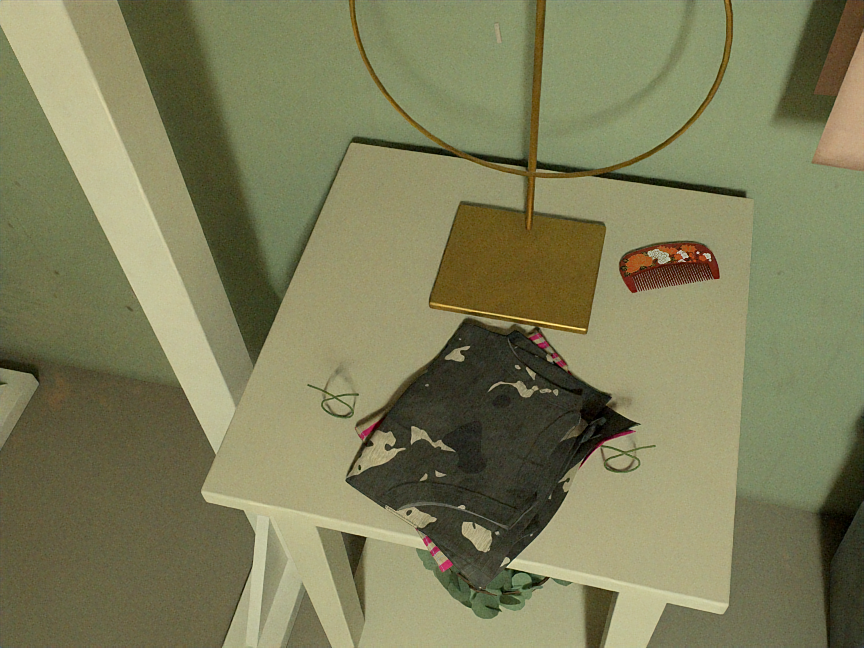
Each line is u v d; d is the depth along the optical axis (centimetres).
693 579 75.1
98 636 149.2
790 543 153.3
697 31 88.5
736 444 82.2
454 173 103.8
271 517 138.3
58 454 169.4
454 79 100.4
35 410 175.3
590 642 125.6
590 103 98.5
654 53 91.6
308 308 93.3
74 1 67.5
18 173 133.8
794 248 108.3
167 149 84.7
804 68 88.9
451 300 91.9
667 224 97.9
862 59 70.5
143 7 102.9
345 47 100.5
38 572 156.1
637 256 94.9
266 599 143.9
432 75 100.7
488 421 83.2
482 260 94.8
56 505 163.3
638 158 80.3
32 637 149.5
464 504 78.5
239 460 83.4
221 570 154.9
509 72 97.9
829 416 133.3
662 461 81.5
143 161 80.9
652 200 100.0
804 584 149.2
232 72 107.6
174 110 115.1
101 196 83.6
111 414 174.0
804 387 129.3
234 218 129.9
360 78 103.5
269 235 131.1
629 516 78.6
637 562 76.2
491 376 86.0
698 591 74.5
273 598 147.4
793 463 145.7
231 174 122.4
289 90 107.7
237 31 102.4
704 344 88.7
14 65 115.6
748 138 97.2
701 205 99.3
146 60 109.4
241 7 99.6
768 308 117.9
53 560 157.2
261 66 105.7
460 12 93.3
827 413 132.9
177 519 160.7
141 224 85.6
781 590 148.8
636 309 91.5
